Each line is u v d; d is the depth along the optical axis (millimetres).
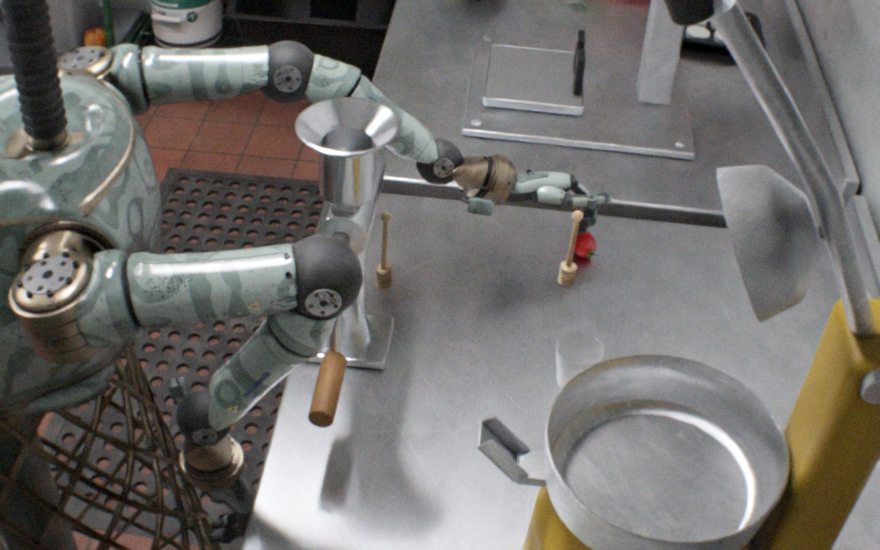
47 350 911
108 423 2261
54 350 909
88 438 1165
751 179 656
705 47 1835
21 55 941
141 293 900
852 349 712
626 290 1344
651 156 1570
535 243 1405
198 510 1525
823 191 644
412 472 1113
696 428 900
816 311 1330
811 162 632
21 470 1254
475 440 1150
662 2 1542
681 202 1489
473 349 1254
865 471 762
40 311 882
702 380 890
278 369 986
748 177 659
